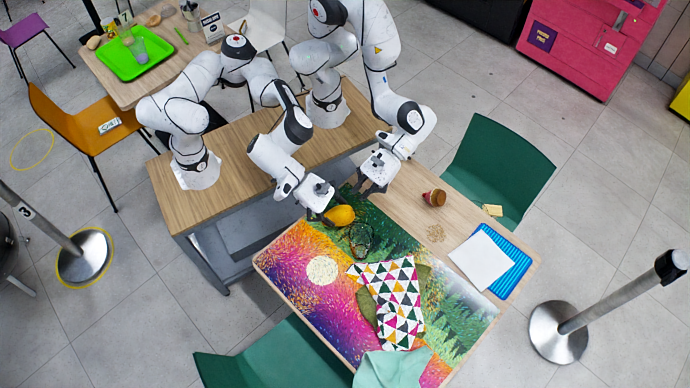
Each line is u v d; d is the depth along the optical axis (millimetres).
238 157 1536
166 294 1951
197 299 1938
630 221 2130
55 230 1793
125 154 2474
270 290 1965
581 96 2715
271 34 2411
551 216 2166
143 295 1946
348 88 1739
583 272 1969
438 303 1180
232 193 1444
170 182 1476
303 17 3267
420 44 3035
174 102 1174
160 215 2214
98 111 2079
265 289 1968
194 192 1448
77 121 2036
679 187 2254
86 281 1983
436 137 2501
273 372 1339
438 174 2342
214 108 2681
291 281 1229
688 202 2188
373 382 1054
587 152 2422
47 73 3011
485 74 2837
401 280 1187
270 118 1647
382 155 1259
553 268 1991
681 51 2591
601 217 2152
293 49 1314
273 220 1905
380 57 1057
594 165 2363
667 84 2822
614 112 2628
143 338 1820
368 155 2429
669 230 2083
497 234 1303
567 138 2489
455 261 1251
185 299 1937
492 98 2696
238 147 1564
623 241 2059
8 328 1811
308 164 1511
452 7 3113
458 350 1099
